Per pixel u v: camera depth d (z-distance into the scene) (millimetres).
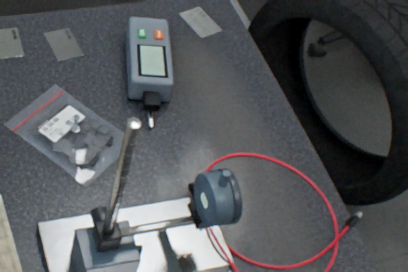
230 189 654
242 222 811
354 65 2226
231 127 907
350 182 1828
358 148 1880
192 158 869
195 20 1039
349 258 786
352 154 1907
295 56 1975
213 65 980
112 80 948
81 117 885
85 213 806
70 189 827
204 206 677
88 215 786
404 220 1833
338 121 2058
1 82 932
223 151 879
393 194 1578
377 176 1573
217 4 1070
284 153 884
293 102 2004
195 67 975
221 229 803
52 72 950
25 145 865
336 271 773
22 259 761
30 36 994
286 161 875
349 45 2289
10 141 868
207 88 950
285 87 2000
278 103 941
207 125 906
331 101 2111
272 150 886
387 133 2039
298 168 869
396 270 1727
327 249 788
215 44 1009
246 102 938
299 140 900
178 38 1012
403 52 1429
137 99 916
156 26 958
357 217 808
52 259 746
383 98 2136
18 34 993
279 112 930
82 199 818
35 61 962
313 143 1964
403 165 1501
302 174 858
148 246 764
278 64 1978
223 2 1074
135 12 1043
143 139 884
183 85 950
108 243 675
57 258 748
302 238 801
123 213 791
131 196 826
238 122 913
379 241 1784
